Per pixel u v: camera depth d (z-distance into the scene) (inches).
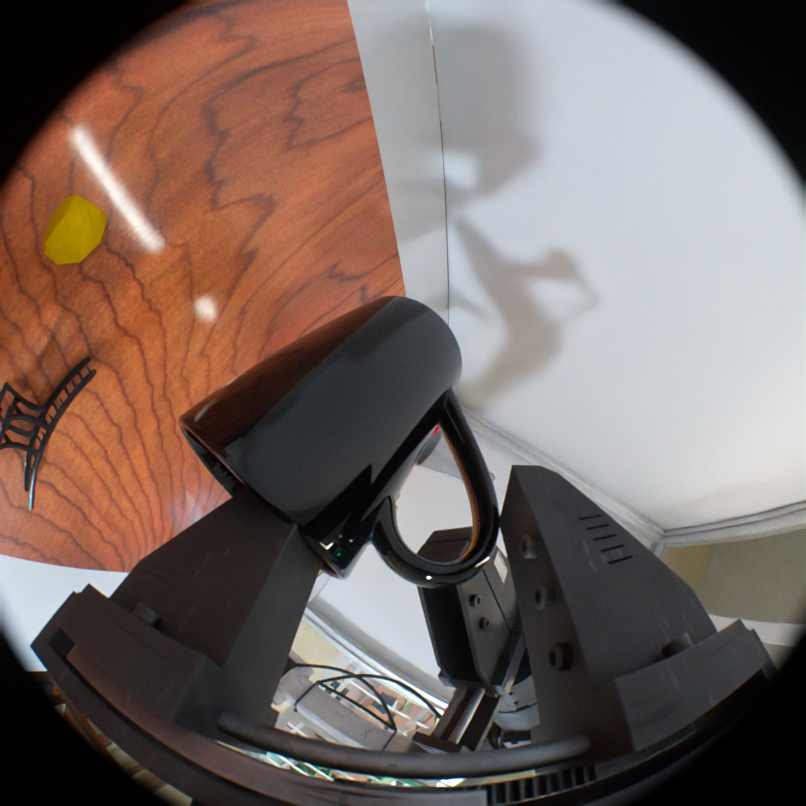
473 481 4.18
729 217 4.31
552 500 2.83
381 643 25.01
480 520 3.76
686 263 7.17
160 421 6.69
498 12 3.05
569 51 3.44
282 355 3.69
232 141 4.21
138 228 3.78
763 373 6.60
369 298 12.47
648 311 10.34
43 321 2.67
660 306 9.62
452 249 15.75
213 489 9.85
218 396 3.03
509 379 23.36
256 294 7.69
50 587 3.49
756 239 3.84
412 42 4.86
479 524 3.74
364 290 11.88
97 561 5.43
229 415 2.75
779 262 3.43
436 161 10.47
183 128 3.07
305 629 42.16
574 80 4.41
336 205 8.08
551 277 13.05
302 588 2.53
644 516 24.78
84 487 4.76
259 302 7.94
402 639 25.01
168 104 2.37
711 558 33.54
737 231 4.38
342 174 7.41
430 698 20.39
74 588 4.50
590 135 6.01
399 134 7.97
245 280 7.10
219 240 5.72
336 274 10.02
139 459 6.40
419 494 31.57
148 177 3.24
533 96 5.86
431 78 6.72
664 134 4.01
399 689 21.22
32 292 2.18
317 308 10.21
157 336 5.59
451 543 4.86
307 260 8.56
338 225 8.69
